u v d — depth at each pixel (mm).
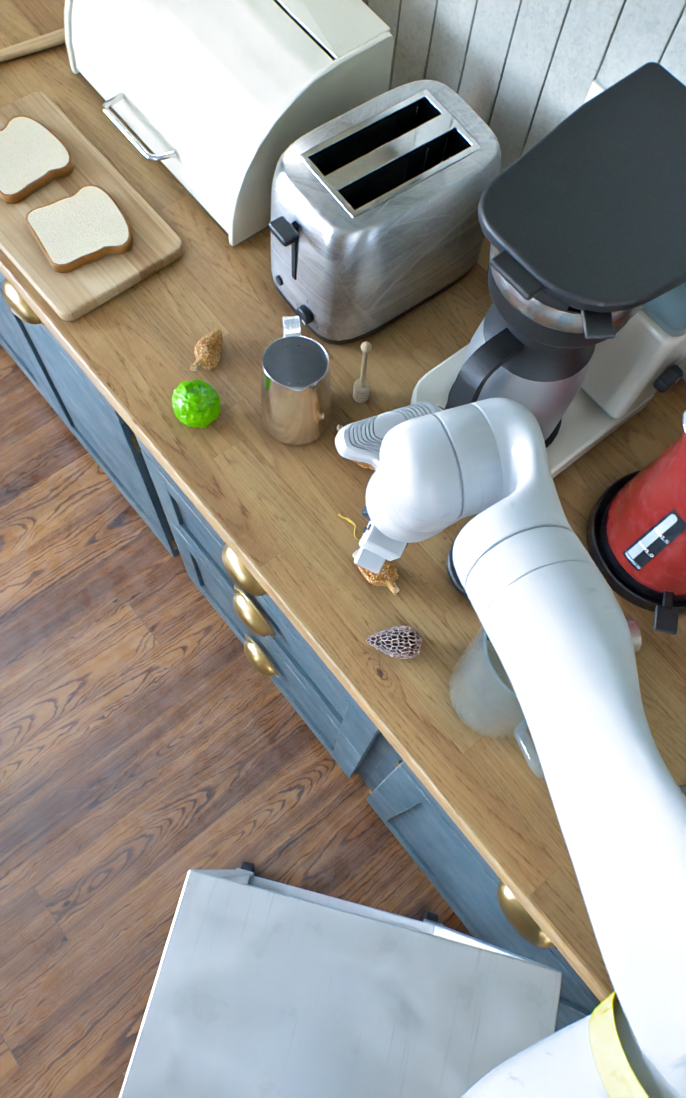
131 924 1649
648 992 323
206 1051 839
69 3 1118
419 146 941
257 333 1067
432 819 1207
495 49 1007
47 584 1879
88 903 1657
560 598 415
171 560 1917
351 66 1000
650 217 718
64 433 2013
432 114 975
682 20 811
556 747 383
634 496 905
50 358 1489
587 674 385
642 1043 329
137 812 1721
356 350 1068
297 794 1753
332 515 986
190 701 1807
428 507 500
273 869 1700
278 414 955
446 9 1032
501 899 985
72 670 1815
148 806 1727
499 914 1235
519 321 758
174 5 1037
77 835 1699
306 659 1203
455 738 902
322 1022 854
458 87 1093
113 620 1859
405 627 916
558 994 877
